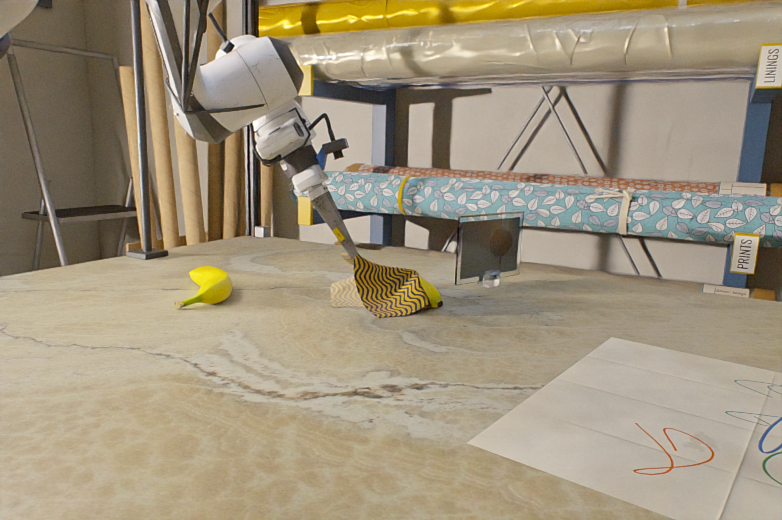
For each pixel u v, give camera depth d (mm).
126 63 2472
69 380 626
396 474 466
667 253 1583
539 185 1319
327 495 436
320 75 1532
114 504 418
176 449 494
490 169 1784
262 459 482
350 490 443
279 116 903
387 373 670
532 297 1026
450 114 1819
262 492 437
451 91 1806
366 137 1973
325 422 549
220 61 811
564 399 613
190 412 561
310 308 920
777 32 1037
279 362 693
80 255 2664
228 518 406
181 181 1839
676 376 684
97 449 490
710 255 1534
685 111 1512
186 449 494
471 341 787
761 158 1383
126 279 1072
